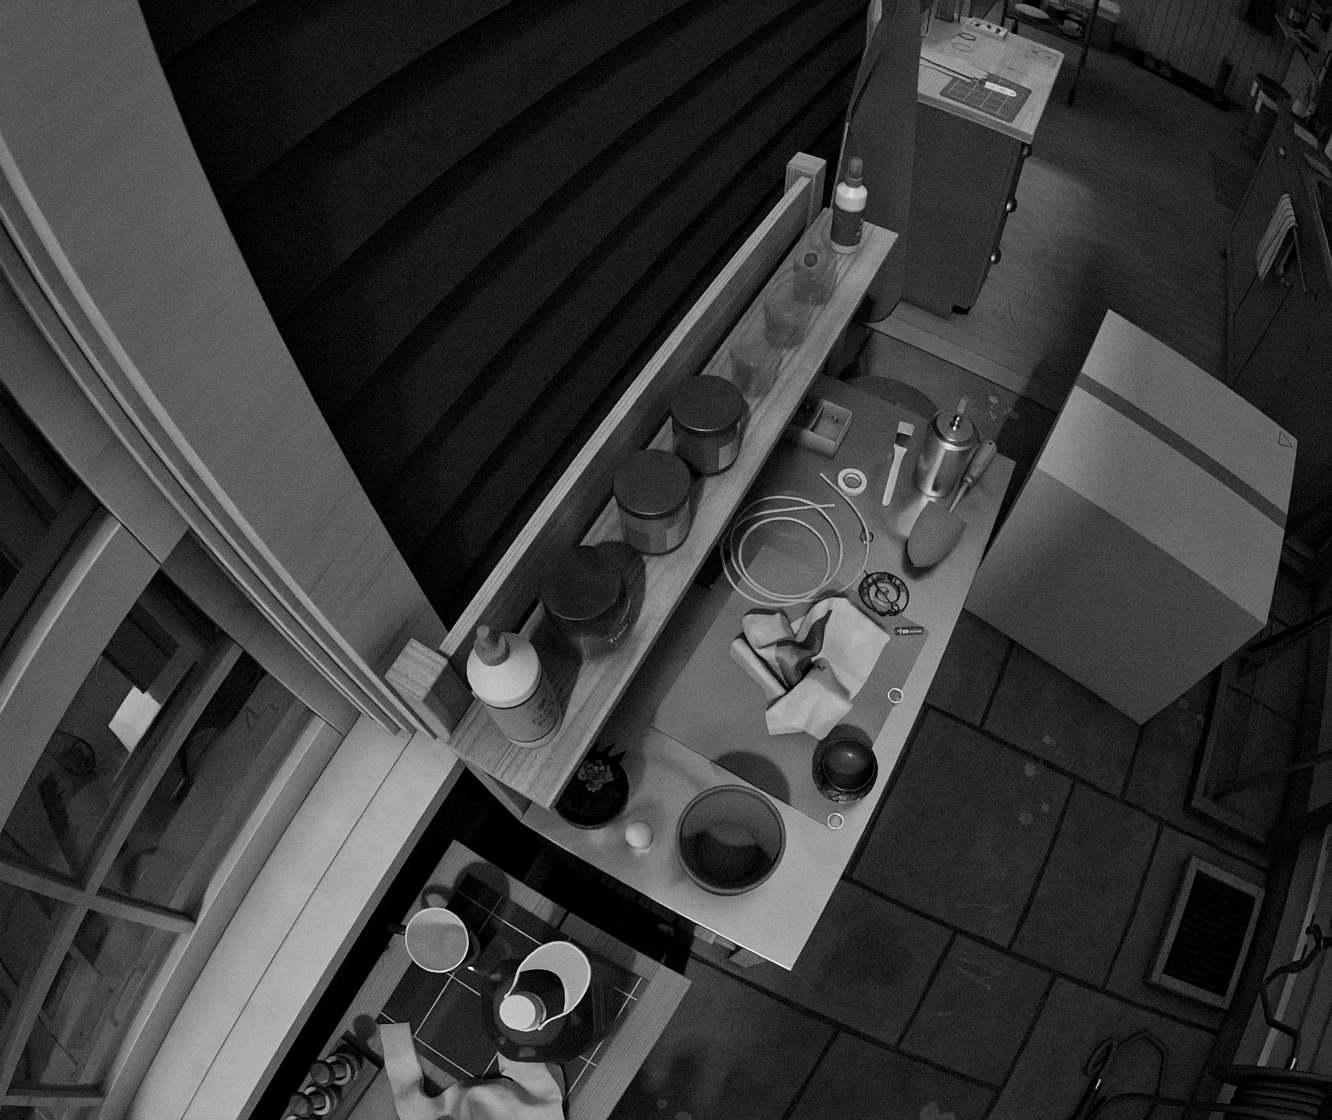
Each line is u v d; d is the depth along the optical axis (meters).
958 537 1.225
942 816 1.782
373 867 0.834
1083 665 1.853
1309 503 1.966
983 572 1.868
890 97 1.120
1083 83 3.511
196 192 0.330
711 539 0.847
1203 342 2.507
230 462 0.449
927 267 2.383
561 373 0.849
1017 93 1.902
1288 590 2.013
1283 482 1.478
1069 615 1.758
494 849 1.326
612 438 0.822
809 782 1.077
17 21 0.173
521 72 0.537
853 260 1.050
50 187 0.245
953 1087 1.473
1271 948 1.421
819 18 0.978
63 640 0.423
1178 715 1.857
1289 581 2.027
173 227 0.328
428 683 0.682
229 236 0.367
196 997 0.738
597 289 0.824
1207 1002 1.446
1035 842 1.735
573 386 0.882
